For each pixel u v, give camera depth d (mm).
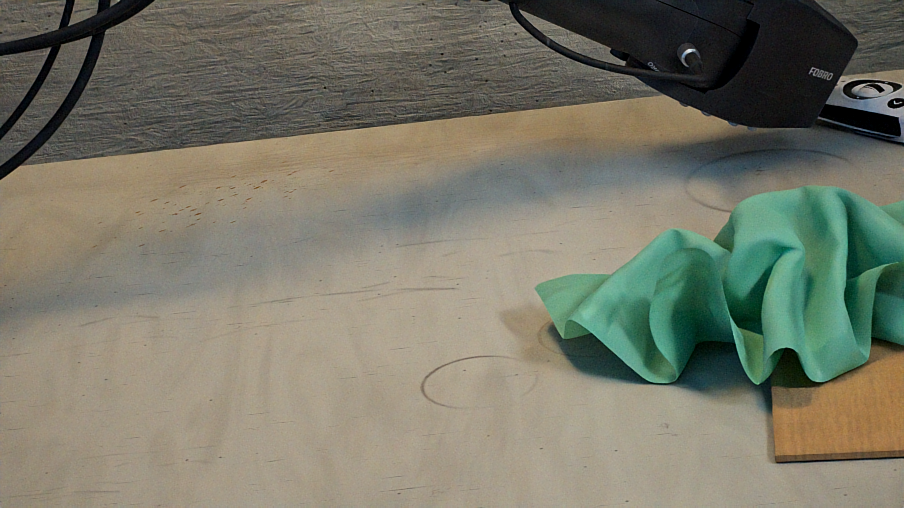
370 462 985
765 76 1240
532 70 1515
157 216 1302
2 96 1511
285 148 1390
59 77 1506
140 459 1012
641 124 1361
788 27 1229
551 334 1090
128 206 1323
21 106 1161
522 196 1269
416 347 1093
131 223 1296
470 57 1510
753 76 1239
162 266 1228
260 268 1210
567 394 1027
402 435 1006
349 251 1219
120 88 1510
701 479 939
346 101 1519
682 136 1333
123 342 1137
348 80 1513
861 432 953
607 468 957
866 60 1520
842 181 1238
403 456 987
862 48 1517
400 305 1143
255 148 1396
